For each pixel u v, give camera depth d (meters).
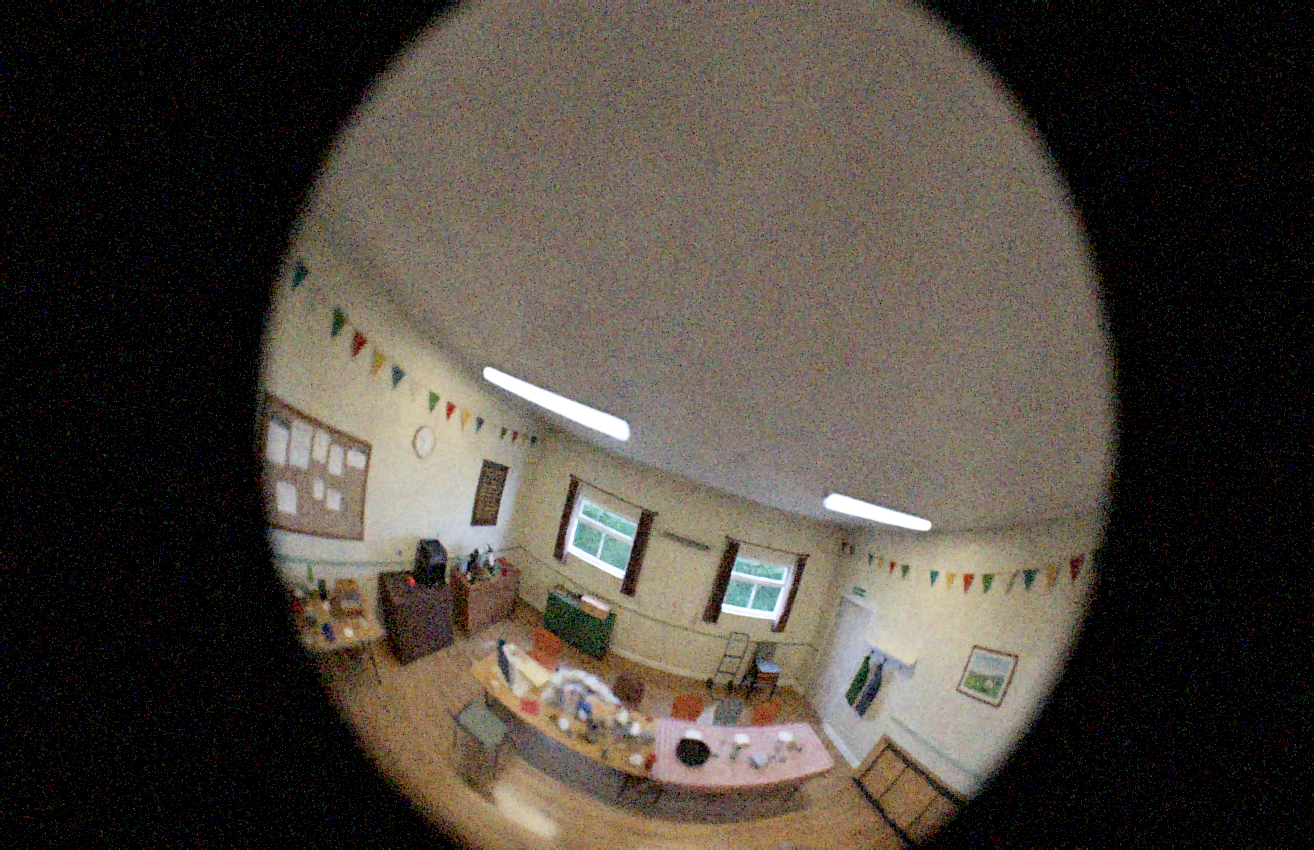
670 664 3.056
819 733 1.410
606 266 0.406
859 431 0.626
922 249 0.148
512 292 0.542
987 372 0.177
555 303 0.560
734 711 1.715
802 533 3.734
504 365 1.386
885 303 0.255
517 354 1.063
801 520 3.794
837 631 2.705
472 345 1.211
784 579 3.562
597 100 0.120
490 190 0.218
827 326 0.361
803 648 3.115
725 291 0.390
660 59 0.077
